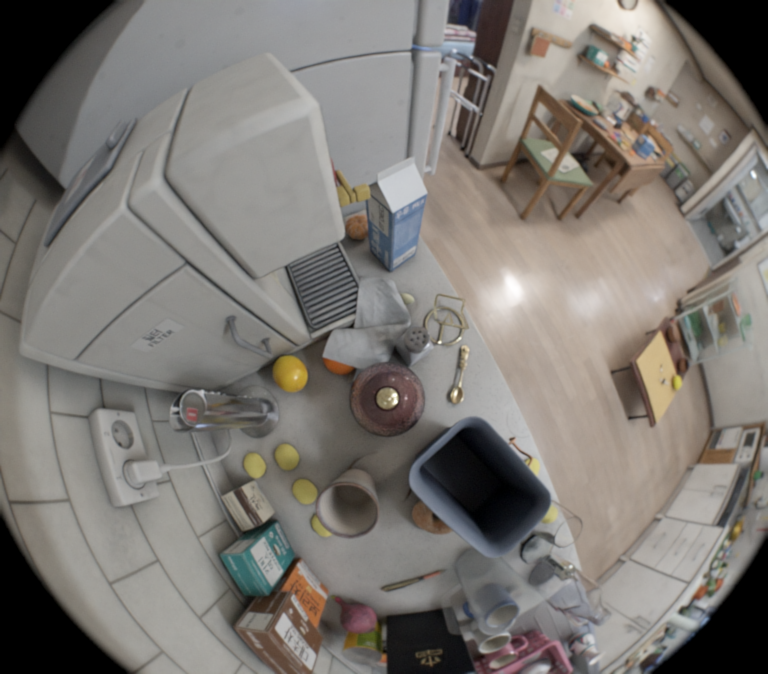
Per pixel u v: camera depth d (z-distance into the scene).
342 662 0.237
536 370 1.329
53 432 0.097
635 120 1.277
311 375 0.471
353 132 0.393
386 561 0.375
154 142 0.107
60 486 0.074
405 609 0.336
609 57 0.649
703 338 1.231
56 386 0.124
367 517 0.335
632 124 1.073
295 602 0.238
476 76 1.209
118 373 0.214
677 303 1.478
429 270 0.532
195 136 0.102
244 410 0.359
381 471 0.427
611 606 0.540
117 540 0.112
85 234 0.086
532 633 0.273
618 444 1.191
